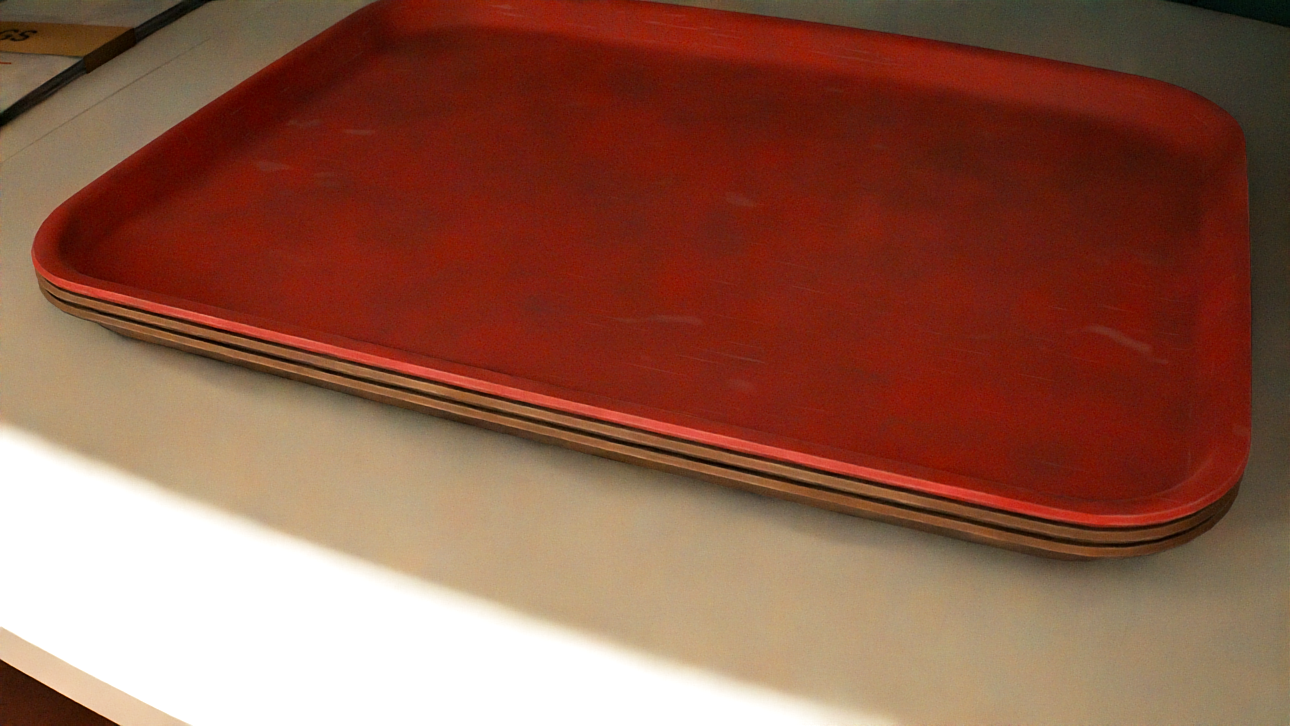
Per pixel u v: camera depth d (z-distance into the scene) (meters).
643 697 0.323
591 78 0.614
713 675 0.329
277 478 0.395
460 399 0.386
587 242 0.484
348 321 0.442
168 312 0.417
